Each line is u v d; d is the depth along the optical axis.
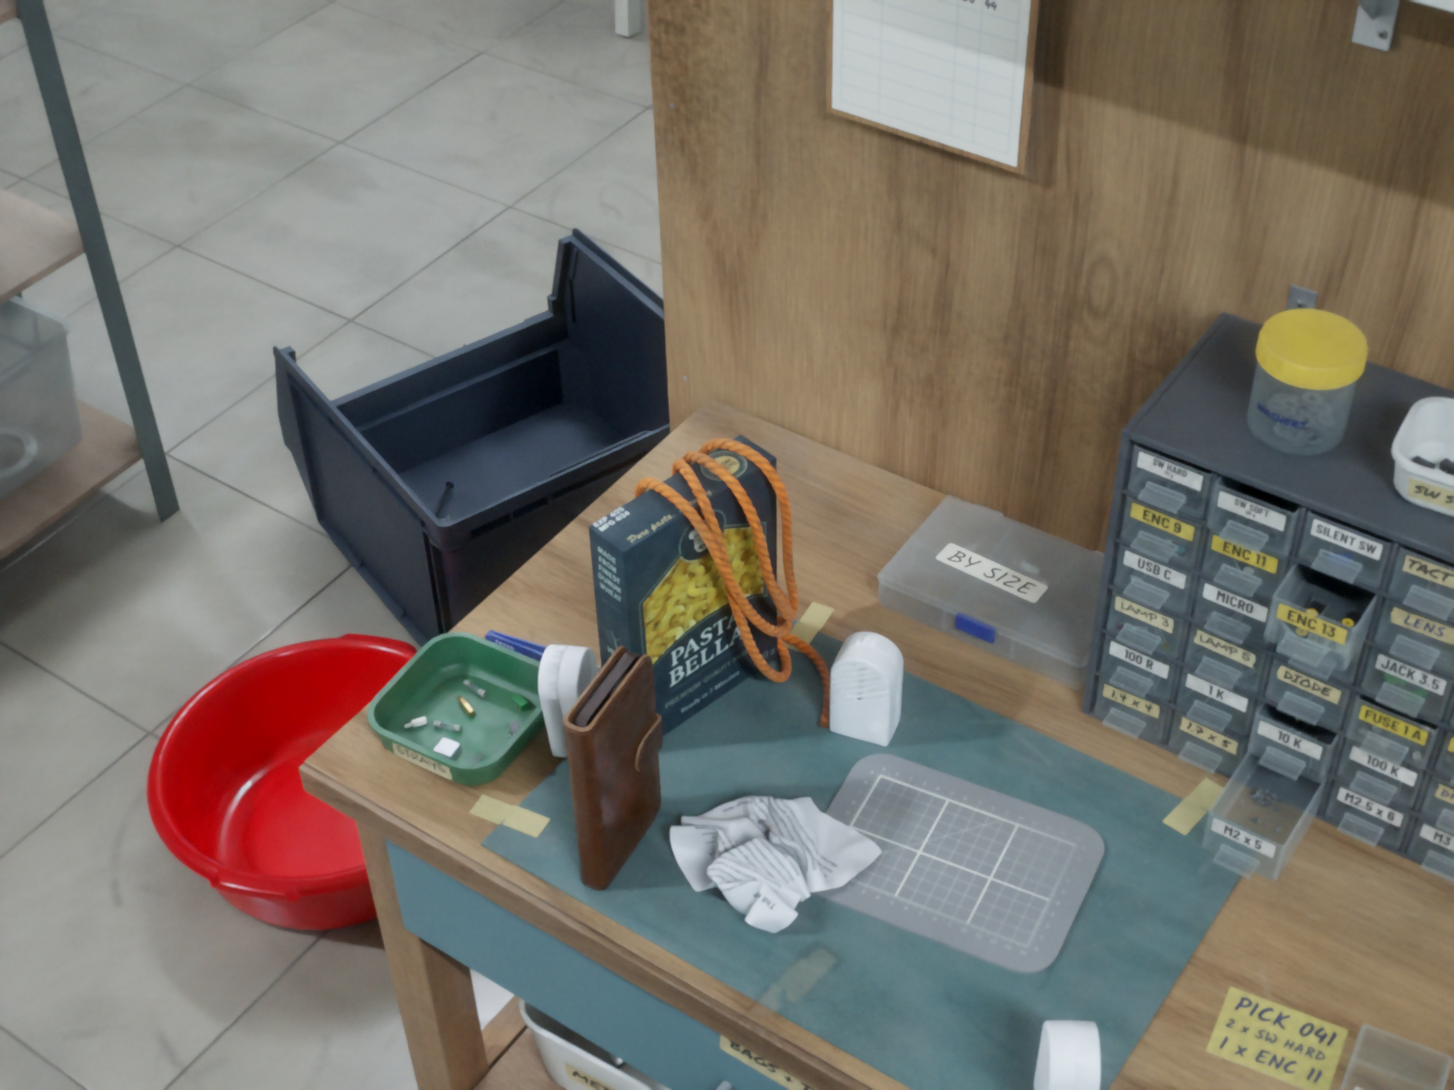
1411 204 1.189
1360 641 1.202
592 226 3.335
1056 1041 1.092
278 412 2.689
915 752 1.361
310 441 2.651
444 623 2.438
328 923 2.214
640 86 3.691
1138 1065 1.173
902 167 1.407
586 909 1.269
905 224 1.436
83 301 3.204
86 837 2.356
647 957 1.240
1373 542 1.153
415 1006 1.558
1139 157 1.285
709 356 1.646
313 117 3.635
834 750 1.365
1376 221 1.209
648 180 3.441
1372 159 1.187
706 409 1.657
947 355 1.487
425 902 1.395
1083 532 1.509
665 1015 1.277
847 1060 1.180
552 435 2.906
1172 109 1.249
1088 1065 1.086
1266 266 1.275
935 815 1.315
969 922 1.249
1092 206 1.329
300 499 2.817
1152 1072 1.169
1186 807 1.318
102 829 2.365
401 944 1.504
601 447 2.883
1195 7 1.198
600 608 1.302
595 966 1.296
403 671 1.392
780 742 1.371
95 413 2.767
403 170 3.485
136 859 2.329
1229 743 1.319
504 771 1.360
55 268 2.450
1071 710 1.390
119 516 2.798
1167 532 1.276
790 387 1.610
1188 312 1.333
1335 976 1.216
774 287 1.554
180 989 2.188
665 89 1.500
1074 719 1.384
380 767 1.365
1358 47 1.151
